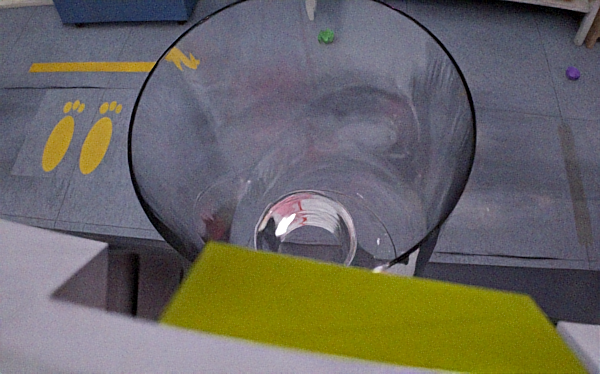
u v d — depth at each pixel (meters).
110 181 1.312
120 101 1.454
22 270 0.053
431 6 1.633
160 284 0.097
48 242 0.061
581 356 0.057
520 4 1.645
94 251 0.062
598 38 1.537
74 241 0.064
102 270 0.064
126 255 0.074
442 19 1.599
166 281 0.102
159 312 0.103
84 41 1.601
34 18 1.689
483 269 0.335
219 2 1.667
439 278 0.333
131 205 1.273
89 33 1.621
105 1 1.511
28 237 0.061
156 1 1.504
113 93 1.471
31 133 1.408
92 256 0.060
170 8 1.526
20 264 0.054
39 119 1.434
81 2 1.516
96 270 0.062
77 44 1.596
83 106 1.450
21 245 0.059
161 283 0.098
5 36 1.650
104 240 0.099
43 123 1.425
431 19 1.599
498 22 1.593
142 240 0.353
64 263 0.057
